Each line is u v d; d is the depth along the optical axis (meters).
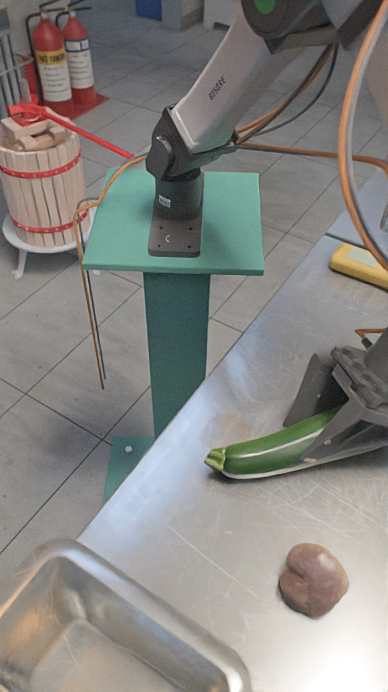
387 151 2.762
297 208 2.413
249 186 0.843
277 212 2.390
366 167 2.655
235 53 0.523
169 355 0.944
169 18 3.833
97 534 0.504
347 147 0.366
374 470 0.552
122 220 0.779
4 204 2.402
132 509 0.520
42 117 1.708
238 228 0.770
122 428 1.629
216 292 2.037
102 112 3.008
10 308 1.965
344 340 0.672
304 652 0.441
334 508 0.524
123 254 0.728
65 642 0.442
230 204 0.810
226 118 0.594
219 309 1.976
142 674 0.428
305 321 0.693
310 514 0.519
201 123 0.614
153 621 0.364
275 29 0.446
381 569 0.486
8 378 1.750
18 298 2.000
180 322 0.884
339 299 0.721
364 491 0.536
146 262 0.717
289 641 0.446
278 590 0.472
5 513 1.445
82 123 2.919
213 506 0.524
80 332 1.890
